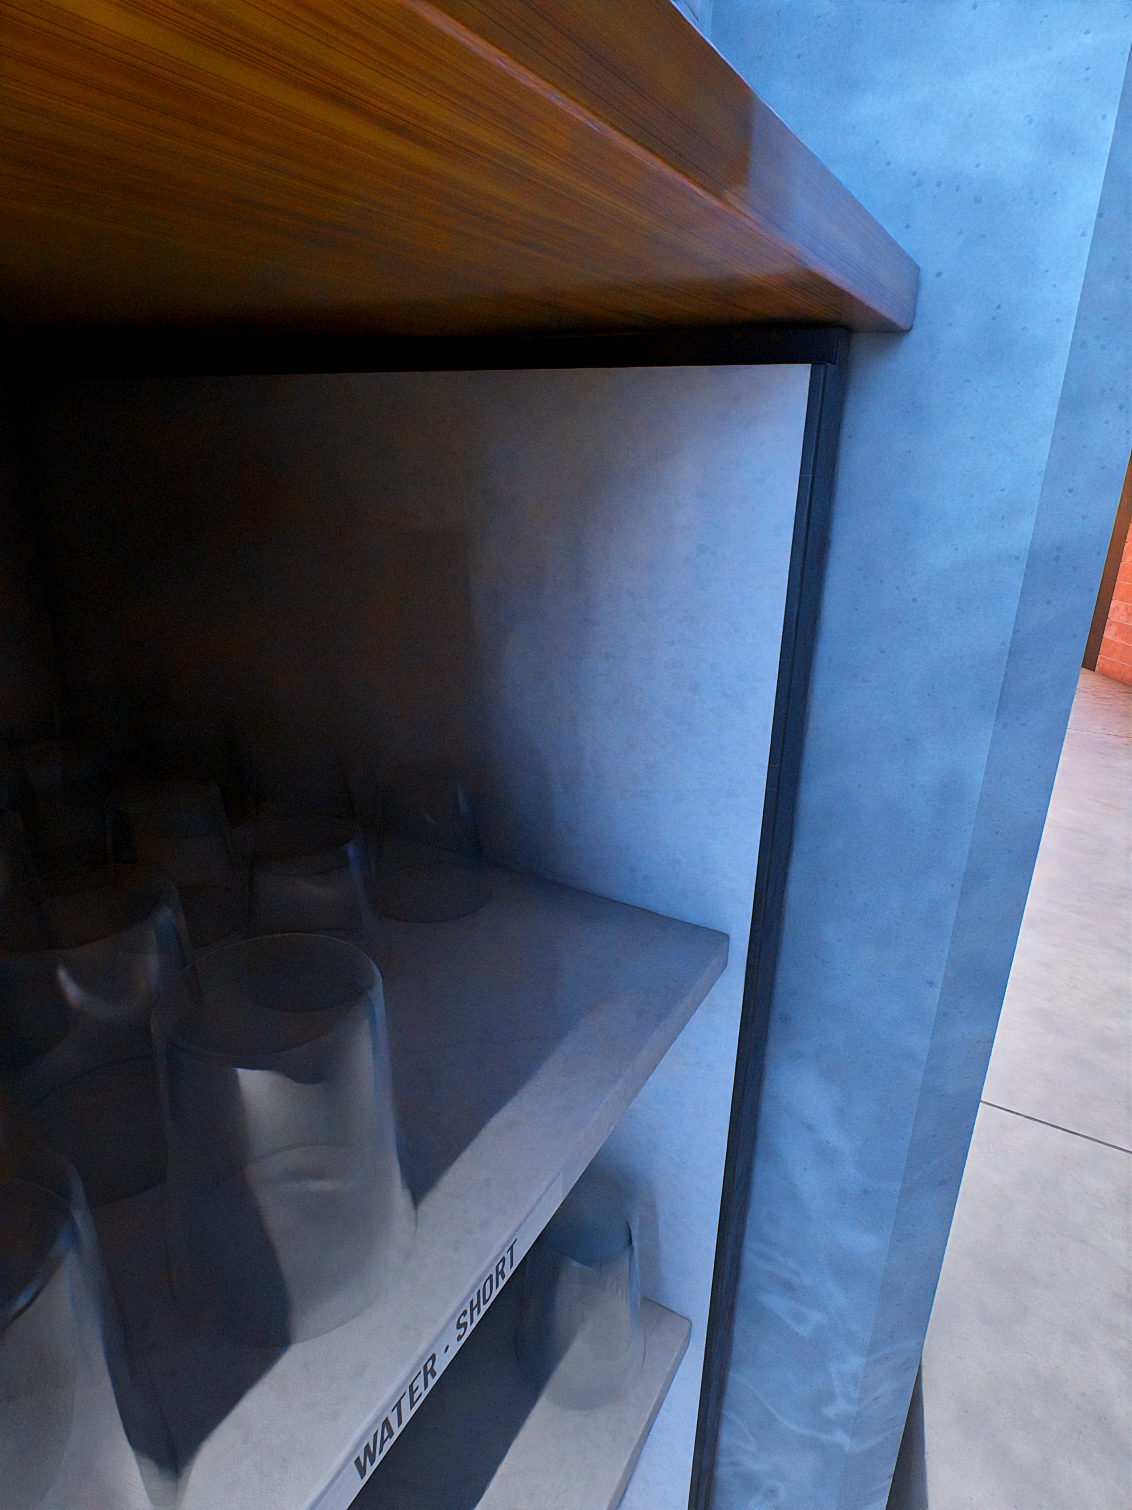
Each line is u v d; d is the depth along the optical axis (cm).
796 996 49.2
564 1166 29.5
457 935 42.4
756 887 41.7
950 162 34.6
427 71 11.4
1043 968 157.4
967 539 38.2
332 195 17.5
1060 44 31.9
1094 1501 77.8
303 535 49.5
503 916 44.1
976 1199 108.8
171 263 25.0
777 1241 55.1
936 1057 46.5
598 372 38.0
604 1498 43.4
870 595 40.9
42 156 15.4
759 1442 61.3
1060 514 36.9
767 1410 60.0
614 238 20.7
